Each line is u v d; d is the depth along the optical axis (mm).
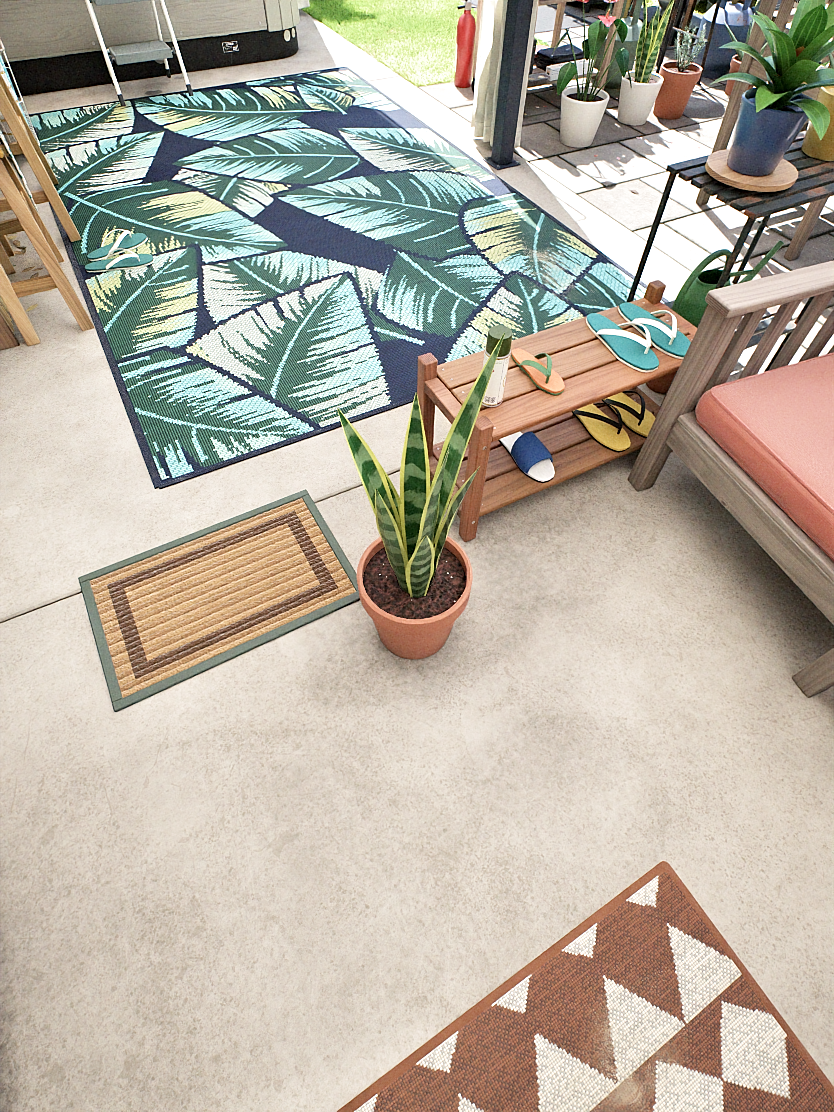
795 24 1193
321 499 1599
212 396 1822
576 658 1329
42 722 1224
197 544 1490
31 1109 882
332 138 2993
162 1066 913
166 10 3038
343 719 1238
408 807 1139
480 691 1279
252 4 3435
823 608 1182
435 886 1061
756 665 1326
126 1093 894
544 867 1082
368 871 1074
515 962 998
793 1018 960
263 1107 887
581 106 2820
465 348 1986
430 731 1226
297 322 2058
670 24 3224
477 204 2598
